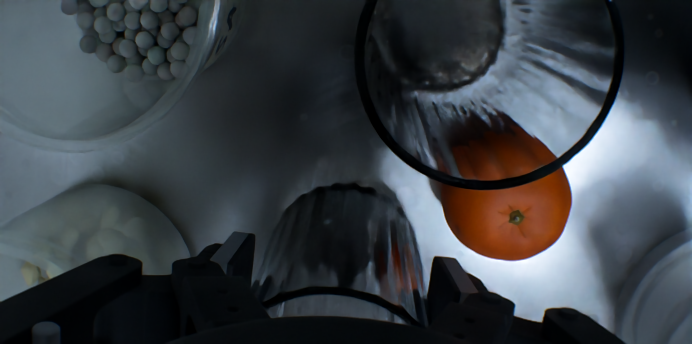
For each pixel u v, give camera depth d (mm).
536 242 210
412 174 244
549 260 252
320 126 240
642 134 231
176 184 252
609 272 252
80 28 233
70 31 221
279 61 232
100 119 180
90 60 237
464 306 115
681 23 215
